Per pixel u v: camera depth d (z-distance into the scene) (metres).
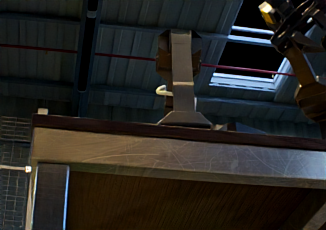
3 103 9.331
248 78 9.353
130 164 0.850
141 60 8.791
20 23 8.044
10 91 9.376
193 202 1.060
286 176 0.884
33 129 0.864
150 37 8.380
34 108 9.383
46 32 8.260
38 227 0.786
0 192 8.550
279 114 9.960
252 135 0.906
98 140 0.861
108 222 1.129
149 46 8.537
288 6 1.346
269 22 1.447
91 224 1.137
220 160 0.878
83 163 0.843
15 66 8.864
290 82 9.243
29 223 3.343
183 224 1.138
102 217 1.111
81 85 8.221
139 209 1.082
